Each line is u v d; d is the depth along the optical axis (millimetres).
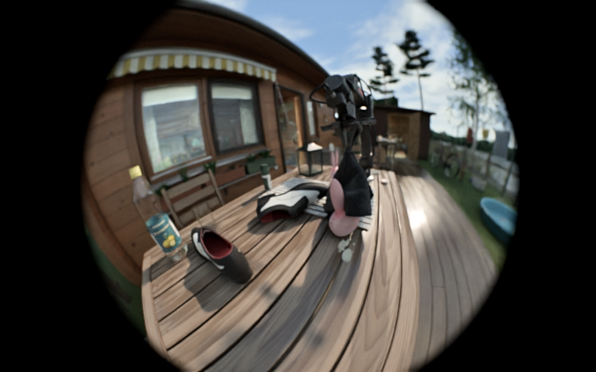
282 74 1878
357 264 231
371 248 262
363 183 259
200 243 217
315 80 2585
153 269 163
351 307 144
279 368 51
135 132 442
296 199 420
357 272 212
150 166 673
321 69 1879
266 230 380
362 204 244
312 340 99
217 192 847
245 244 323
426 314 252
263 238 352
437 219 969
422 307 312
